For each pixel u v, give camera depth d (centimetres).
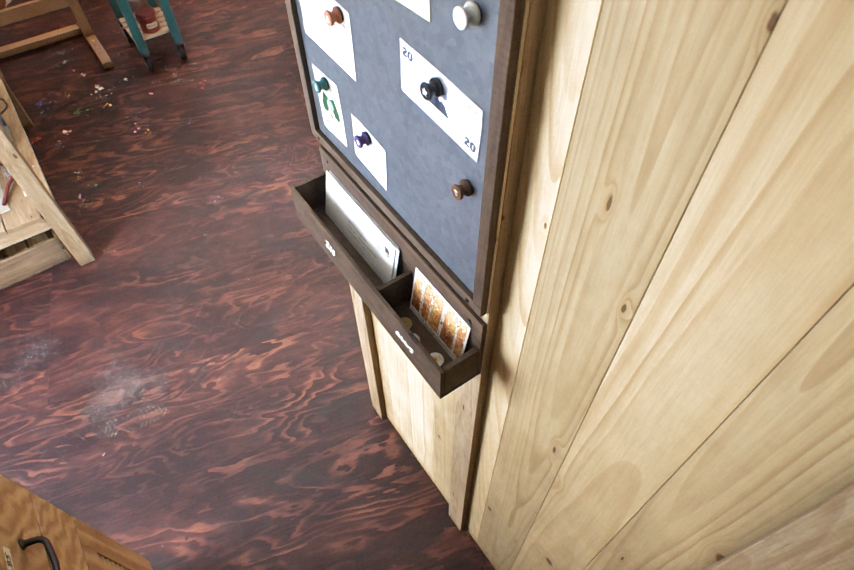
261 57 333.0
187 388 207.3
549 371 80.7
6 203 221.6
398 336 98.0
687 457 62.9
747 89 37.9
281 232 251.6
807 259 40.1
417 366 97.0
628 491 77.9
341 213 113.1
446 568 170.5
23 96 314.4
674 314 53.9
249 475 188.1
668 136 45.0
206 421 199.6
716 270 47.3
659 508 73.1
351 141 95.3
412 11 61.8
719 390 53.7
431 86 63.2
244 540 176.2
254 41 343.2
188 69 327.0
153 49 339.9
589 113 50.9
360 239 110.0
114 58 335.0
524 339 82.6
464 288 83.6
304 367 211.6
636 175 49.7
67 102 310.5
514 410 98.5
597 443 78.9
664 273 52.5
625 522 83.1
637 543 83.1
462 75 59.6
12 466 191.2
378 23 69.2
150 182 272.0
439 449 157.7
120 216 259.1
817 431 46.4
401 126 77.1
